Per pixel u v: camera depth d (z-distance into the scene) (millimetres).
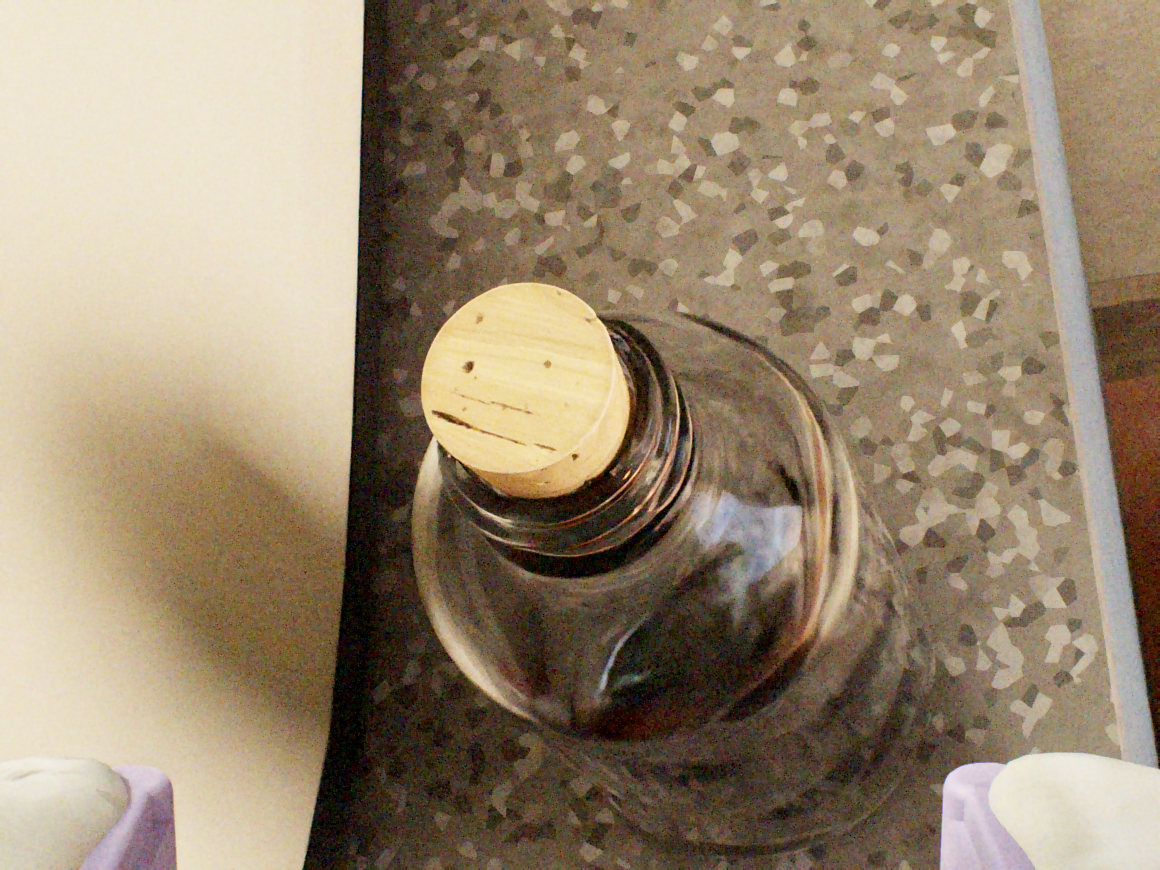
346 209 296
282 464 270
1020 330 294
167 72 248
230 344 258
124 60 238
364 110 305
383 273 316
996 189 300
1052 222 376
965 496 290
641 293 307
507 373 196
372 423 300
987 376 293
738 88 313
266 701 264
